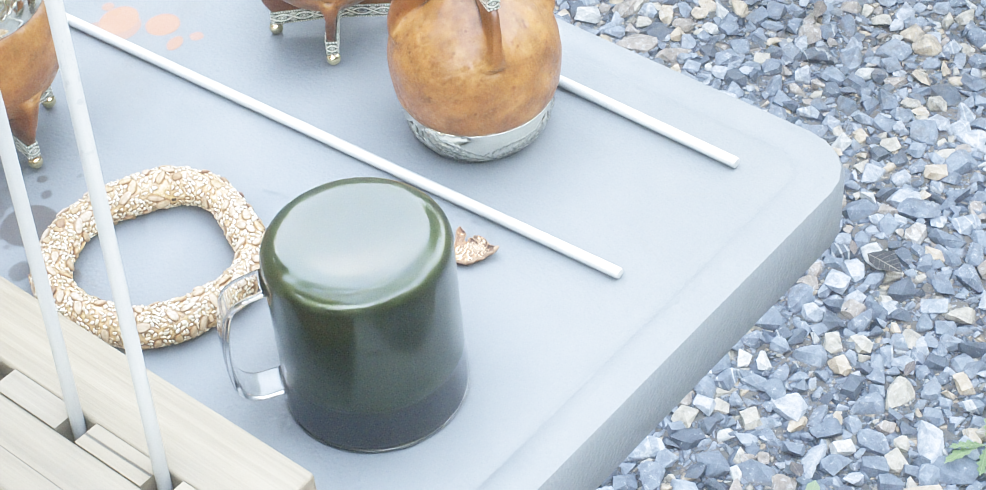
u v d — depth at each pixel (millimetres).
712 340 962
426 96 997
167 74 1102
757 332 1951
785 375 1910
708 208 1003
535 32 995
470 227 1001
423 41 989
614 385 919
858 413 1885
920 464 1830
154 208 1020
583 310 955
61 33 657
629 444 934
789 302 1988
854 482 1817
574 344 939
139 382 749
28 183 1041
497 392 919
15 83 997
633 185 1018
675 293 962
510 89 992
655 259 978
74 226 992
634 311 953
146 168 1045
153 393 814
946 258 2024
